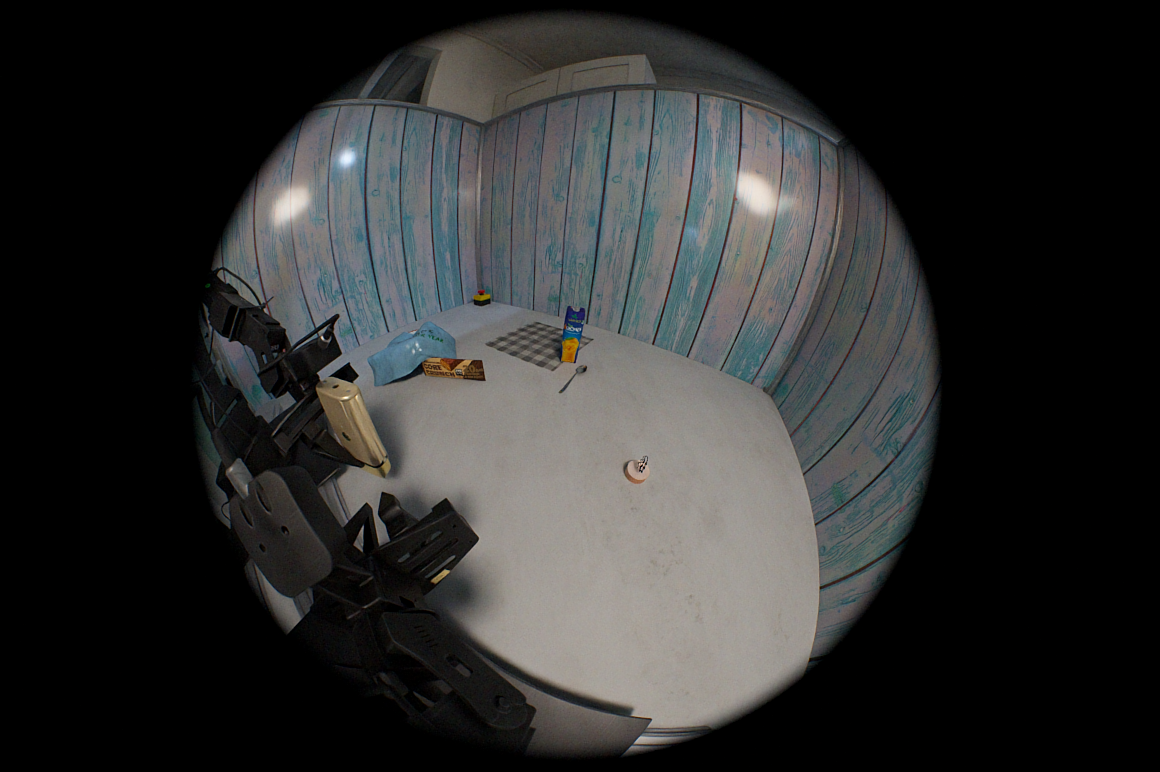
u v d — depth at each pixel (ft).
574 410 1.438
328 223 0.945
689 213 1.514
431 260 2.443
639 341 2.569
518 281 3.046
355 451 0.545
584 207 1.998
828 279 0.920
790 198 0.802
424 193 1.767
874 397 0.410
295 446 0.629
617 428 1.331
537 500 0.901
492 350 2.029
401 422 1.151
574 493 0.949
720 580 0.546
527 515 0.834
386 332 2.278
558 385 1.653
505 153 1.881
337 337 1.636
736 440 1.278
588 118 1.240
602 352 2.194
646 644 0.376
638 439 1.264
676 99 0.703
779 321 1.523
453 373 1.541
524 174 2.008
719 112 0.600
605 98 0.980
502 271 3.088
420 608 0.186
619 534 0.785
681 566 0.639
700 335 2.141
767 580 0.464
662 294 2.148
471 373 1.549
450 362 1.484
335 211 0.938
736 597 0.454
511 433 1.220
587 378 1.769
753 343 1.814
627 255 2.108
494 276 3.221
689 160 1.161
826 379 0.960
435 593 0.474
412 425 1.149
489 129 1.663
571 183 1.873
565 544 0.741
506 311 3.090
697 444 1.245
